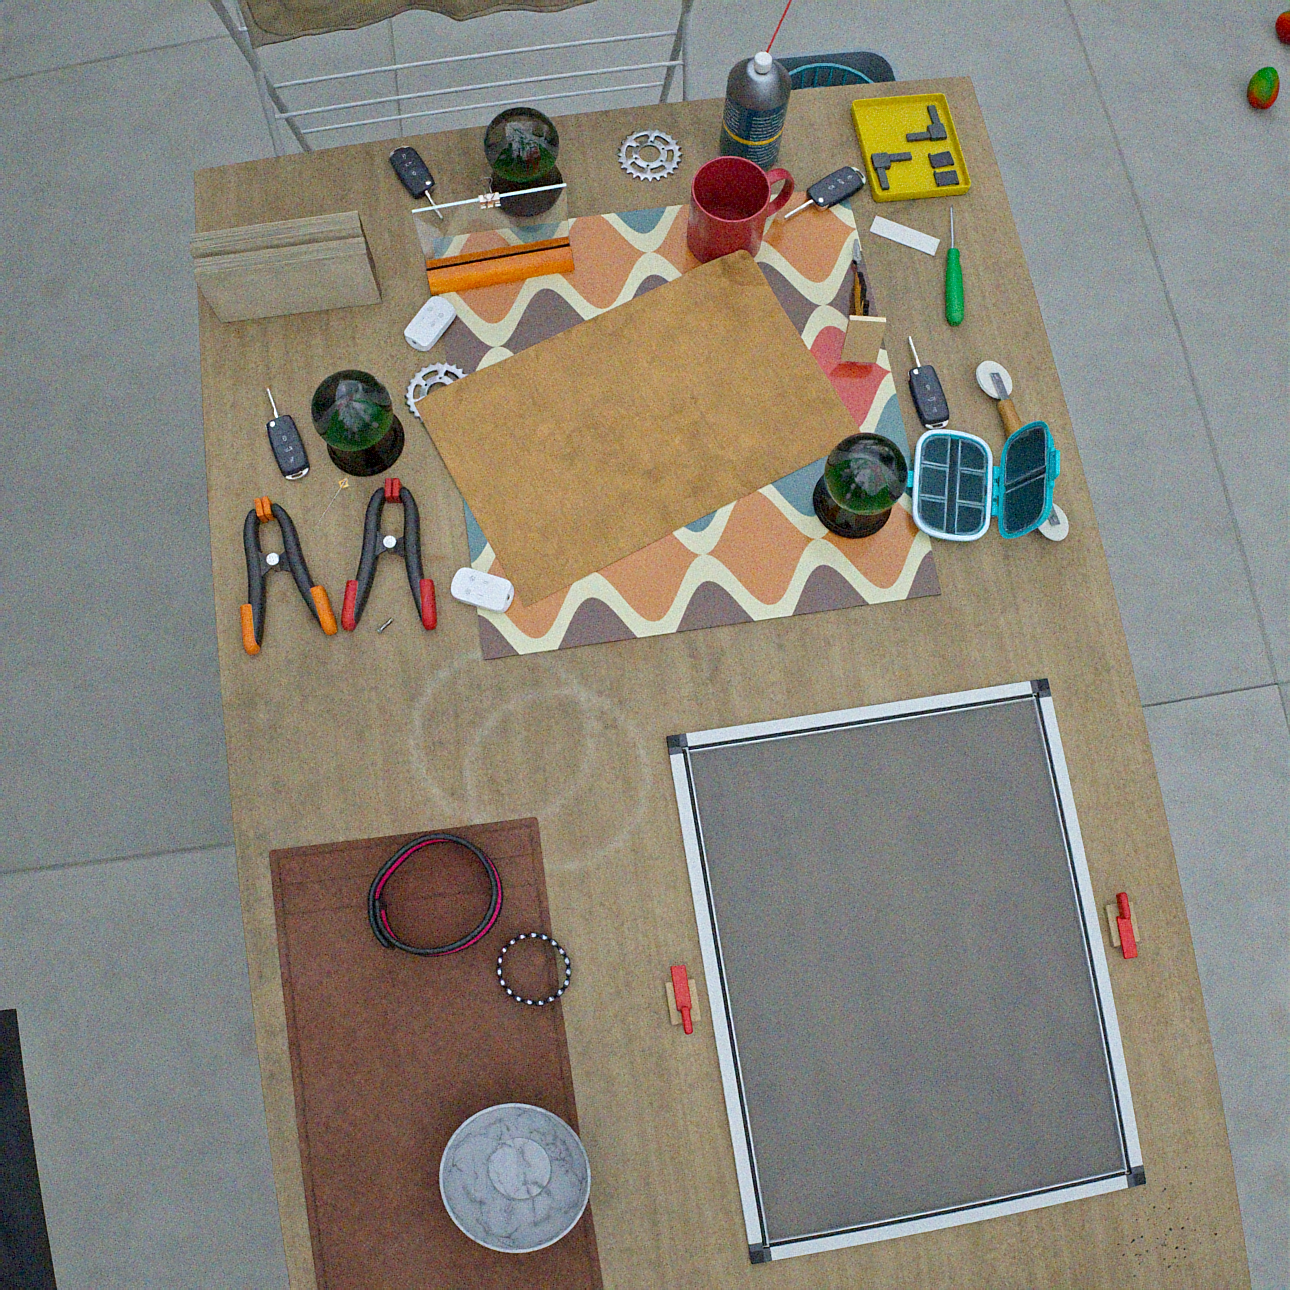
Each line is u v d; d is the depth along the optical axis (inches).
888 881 49.25
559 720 50.59
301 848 49.14
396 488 51.83
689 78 73.13
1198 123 97.34
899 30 98.78
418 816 49.60
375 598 51.67
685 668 51.16
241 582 51.75
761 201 53.76
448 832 49.37
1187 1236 45.99
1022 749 50.56
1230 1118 79.10
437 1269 45.41
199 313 54.66
